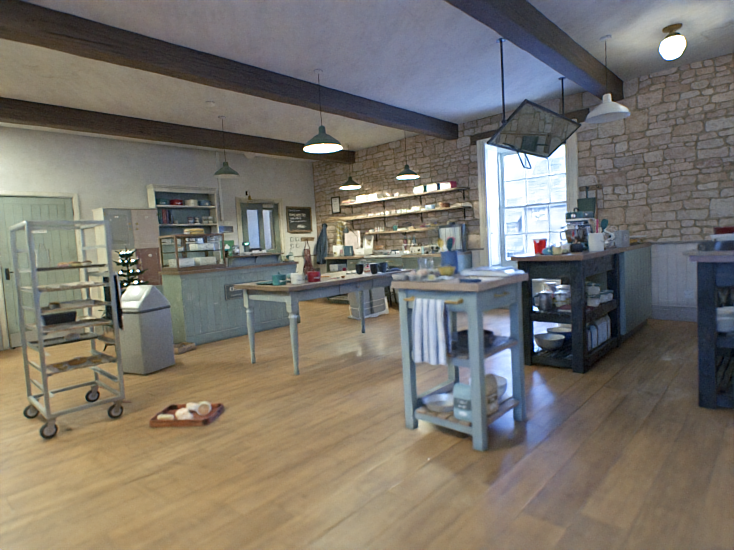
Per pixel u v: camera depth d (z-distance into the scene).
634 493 1.898
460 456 2.305
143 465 2.409
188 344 5.266
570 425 2.595
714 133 4.909
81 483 2.255
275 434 2.709
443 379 3.573
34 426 3.073
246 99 5.343
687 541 1.593
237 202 8.294
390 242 8.294
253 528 1.811
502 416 2.780
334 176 9.195
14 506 2.079
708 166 4.974
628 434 2.441
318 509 1.915
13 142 5.907
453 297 2.395
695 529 1.654
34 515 1.996
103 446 2.681
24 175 5.994
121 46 3.509
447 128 6.884
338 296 8.587
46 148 6.170
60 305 3.118
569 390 3.164
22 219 5.982
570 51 4.150
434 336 2.408
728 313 2.908
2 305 5.814
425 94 5.544
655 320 5.326
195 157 7.723
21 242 5.975
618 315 4.219
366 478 2.144
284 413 3.042
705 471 2.034
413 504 1.911
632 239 4.800
